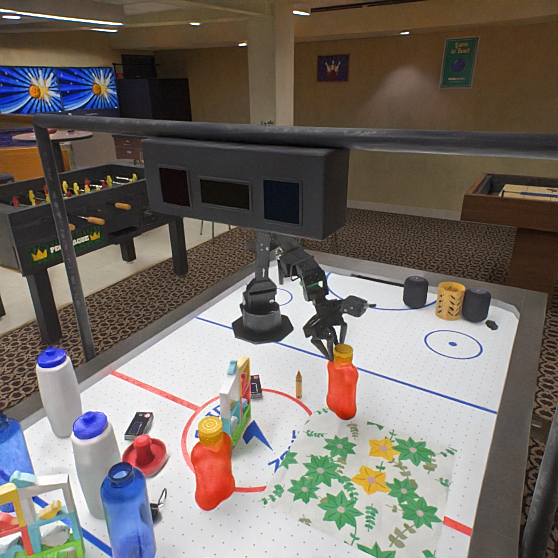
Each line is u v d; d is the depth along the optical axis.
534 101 9.076
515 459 0.979
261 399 1.209
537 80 8.941
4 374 2.634
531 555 0.795
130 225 3.187
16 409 1.159
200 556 0.827
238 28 10.086
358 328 1.535
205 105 13.141
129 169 3.730
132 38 11.705
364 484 0.959
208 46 11.897
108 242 3.054
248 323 1.492
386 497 0.930
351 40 10.444
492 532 0.830
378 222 5.128
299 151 0.719
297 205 0.749
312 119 11.575
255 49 5.359
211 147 0.802
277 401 1.201
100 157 7.861
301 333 1.511
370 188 5.507
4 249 2.606
